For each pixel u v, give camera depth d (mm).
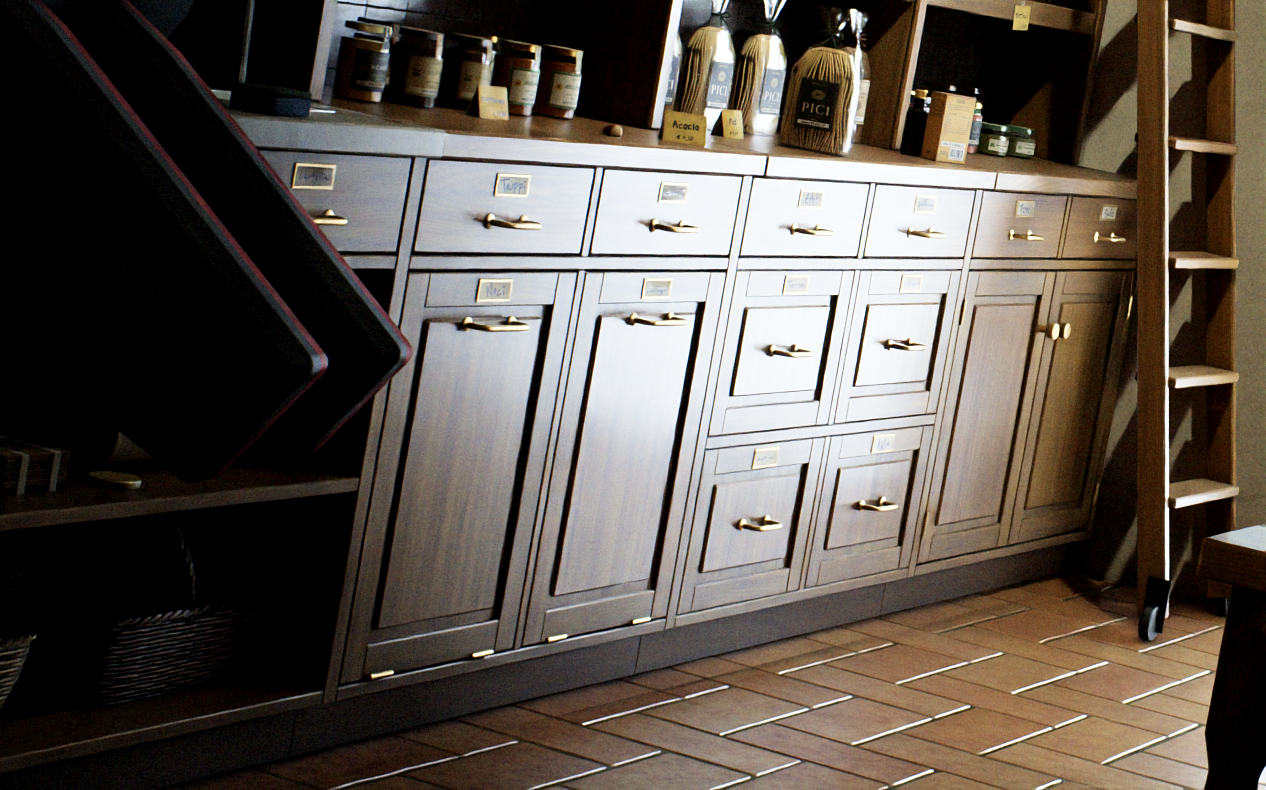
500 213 4250
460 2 4838
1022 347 6064
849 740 4775
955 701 5182
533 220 4331
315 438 386
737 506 5073
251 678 4072
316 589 4083
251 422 341
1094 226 6286
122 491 3689
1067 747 4995
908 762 4711
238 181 385
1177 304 6591
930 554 5833
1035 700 5312
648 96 4942
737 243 4896
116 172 339
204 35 4167
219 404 339
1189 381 6117
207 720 3853
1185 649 6008
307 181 3831
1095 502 6590
